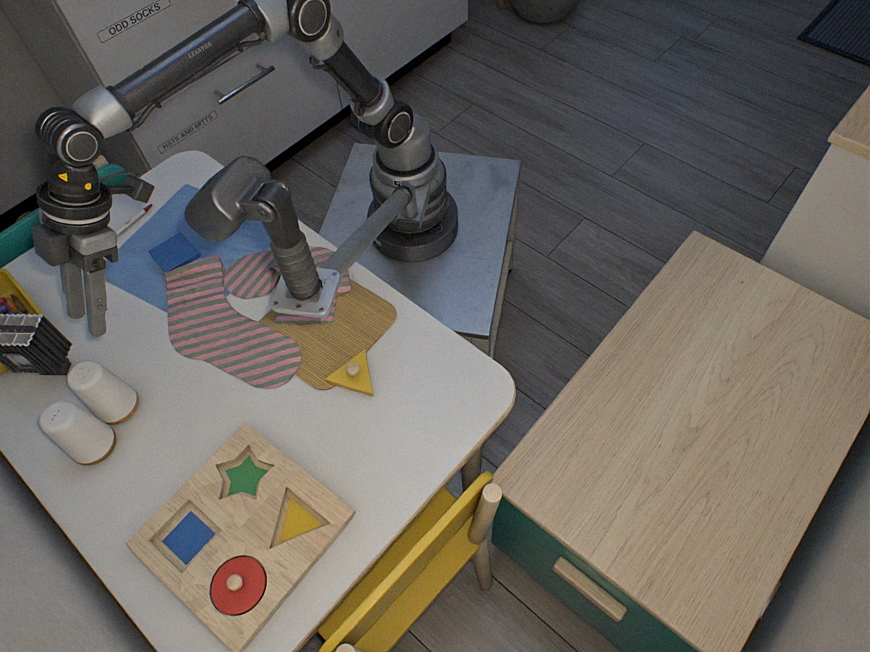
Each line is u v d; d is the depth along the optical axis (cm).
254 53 153.6
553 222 173.9
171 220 109.2
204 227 57.5
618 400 101.6
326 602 74.7
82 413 80.5
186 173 115.5
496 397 88.3
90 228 67.3
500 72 210.7
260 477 82.9
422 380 90.2
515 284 162.9
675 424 98.9
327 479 82.9
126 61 130.9
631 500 92.8
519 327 155.8
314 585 75.8
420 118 105.5
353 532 79.0
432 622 120.5
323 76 174.8
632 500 92.7
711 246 117.8
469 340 114.8
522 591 122.8
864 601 64.7
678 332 108.0
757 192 176.7
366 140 195.2
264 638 72.9
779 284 112.5
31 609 58.5
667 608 84.7
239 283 100.7
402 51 193.8
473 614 120.9
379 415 87.6
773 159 183.4
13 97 157.2
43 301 100.9
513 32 222.6
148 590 76.3
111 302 100.2
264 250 104.6
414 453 84.3
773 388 101.5
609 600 94.2
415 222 105.4
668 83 203.9
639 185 180.0
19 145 164.5
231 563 76.0
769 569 86.8
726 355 105.2
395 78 209.0
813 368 103.2
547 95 203.3
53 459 86.0
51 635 57.5
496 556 126.6
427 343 93.6
